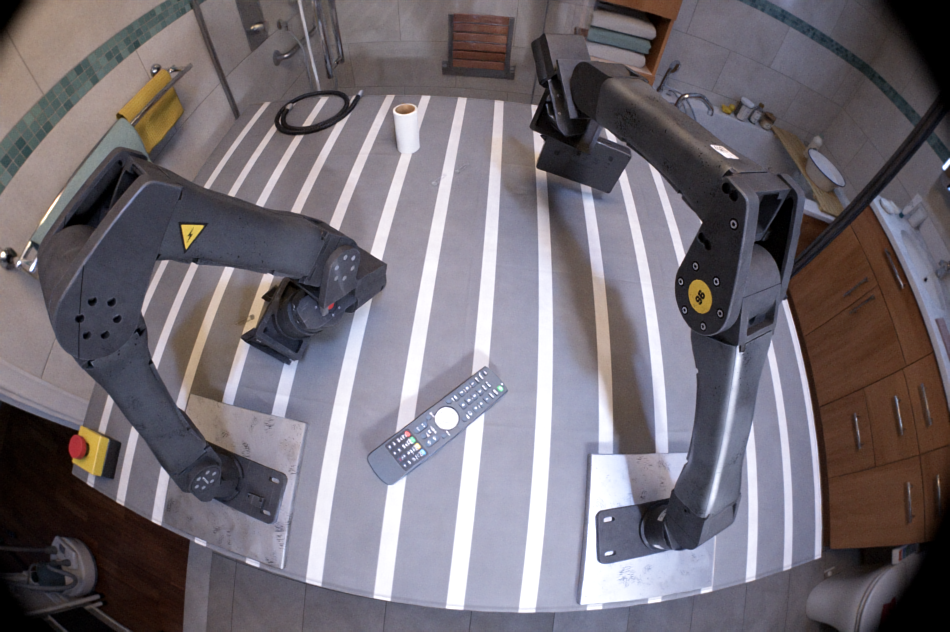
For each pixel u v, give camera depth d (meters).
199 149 0.967
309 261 0.338
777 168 1.817
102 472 0.388
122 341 0.176
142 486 0.416
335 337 0.553
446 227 0.654
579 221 0.670
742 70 1.435
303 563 0.394
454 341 0.554
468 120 0.814
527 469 0.467
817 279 1.357
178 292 0.585
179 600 0.936
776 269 0.223
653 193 0.720
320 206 0.678
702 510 0.279
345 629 0.977
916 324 0.725
